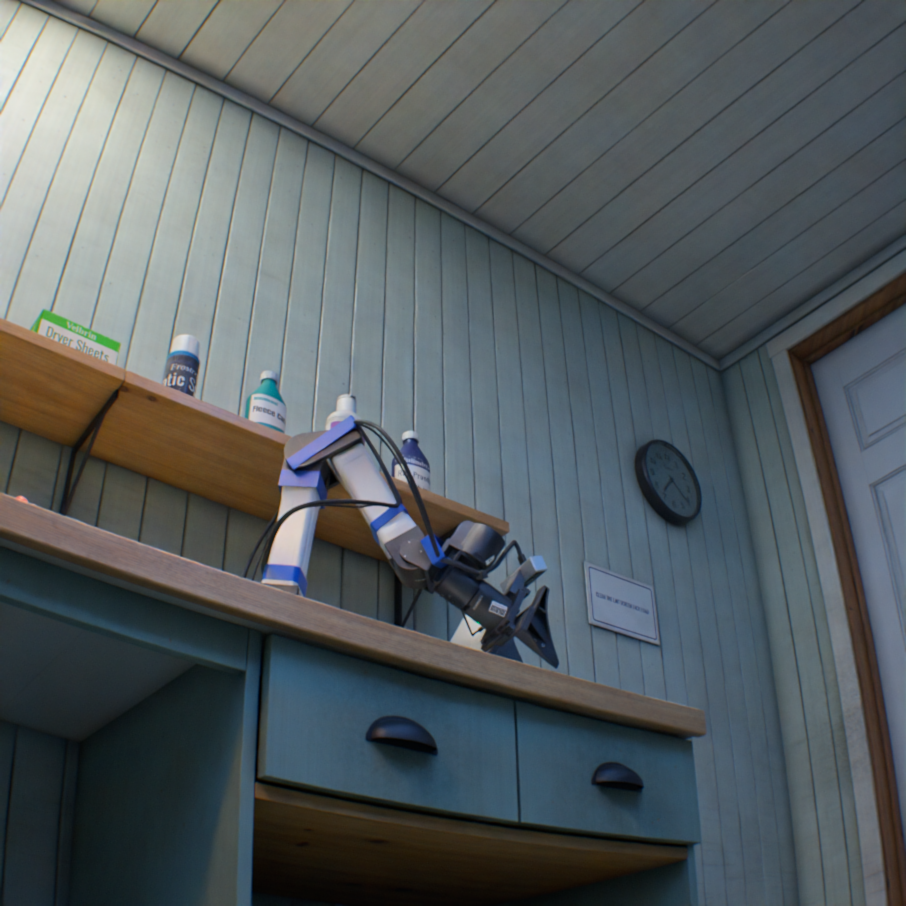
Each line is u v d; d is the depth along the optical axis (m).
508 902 1.701
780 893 2.496
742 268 3.178
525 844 1.271
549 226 3.029
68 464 1.787
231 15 2.369
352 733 1.157
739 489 3.274
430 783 1.192
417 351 2.558
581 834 1.382
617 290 3.265
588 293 3.211
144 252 2.132
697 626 2.785
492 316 2.828
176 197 2.266
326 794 1.165
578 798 1.331
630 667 2.525
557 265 3.150
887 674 2.707
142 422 1.743
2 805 1.411
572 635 2.444
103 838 1.341
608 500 2.781
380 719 1.189
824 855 2.533
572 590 2.518
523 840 1.260
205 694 1.198
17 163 2.001
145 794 1.259
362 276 2.556
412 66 2.535
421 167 2.829
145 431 1.765
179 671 1.275
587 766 1.369
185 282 2.170
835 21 2.377
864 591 2.878
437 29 2.438
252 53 2.475
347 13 2.388
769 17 2.386
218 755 1.118
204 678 1.215
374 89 2.594
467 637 1.611
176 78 2.451
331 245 2.535
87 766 1.485
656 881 1.464
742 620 2.945
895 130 2.672
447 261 2.813
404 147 2.766
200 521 1.924
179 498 1.917
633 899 1.485
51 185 2.040
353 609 2.065
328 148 2.702
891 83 2.531
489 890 1.583
